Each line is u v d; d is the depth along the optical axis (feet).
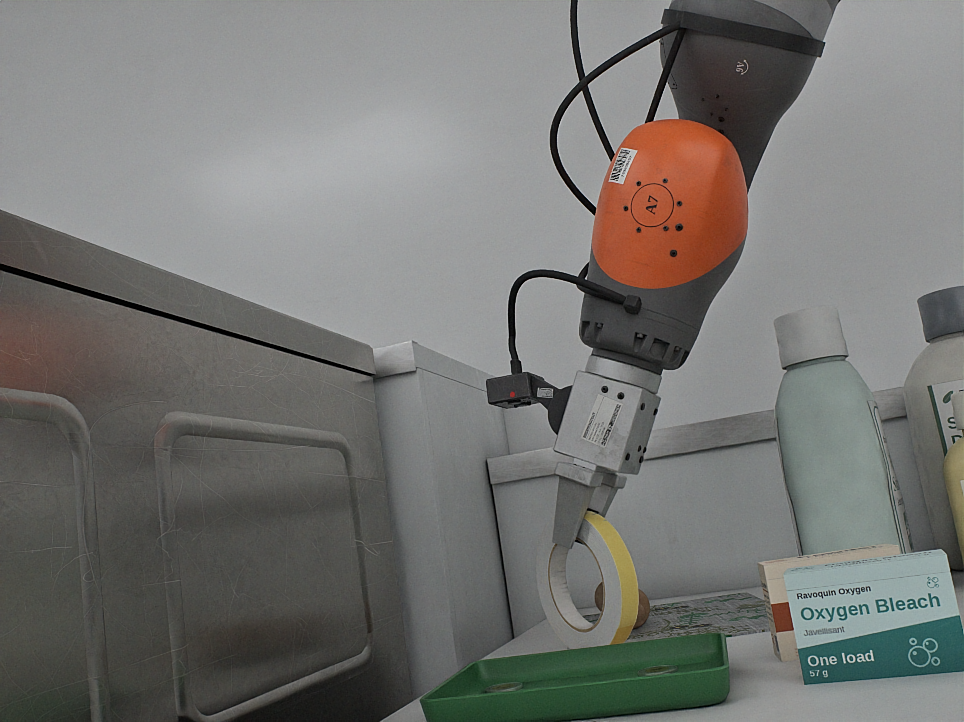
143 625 1.815
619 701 1.671
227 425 2.243
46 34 5.616
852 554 1.972
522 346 4.403
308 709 2.365
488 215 4.550
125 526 1.822
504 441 4.291
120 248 5.206
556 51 4.563
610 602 2.323
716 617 2.784
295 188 4.908
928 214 3.932
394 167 4.745
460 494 3.507
